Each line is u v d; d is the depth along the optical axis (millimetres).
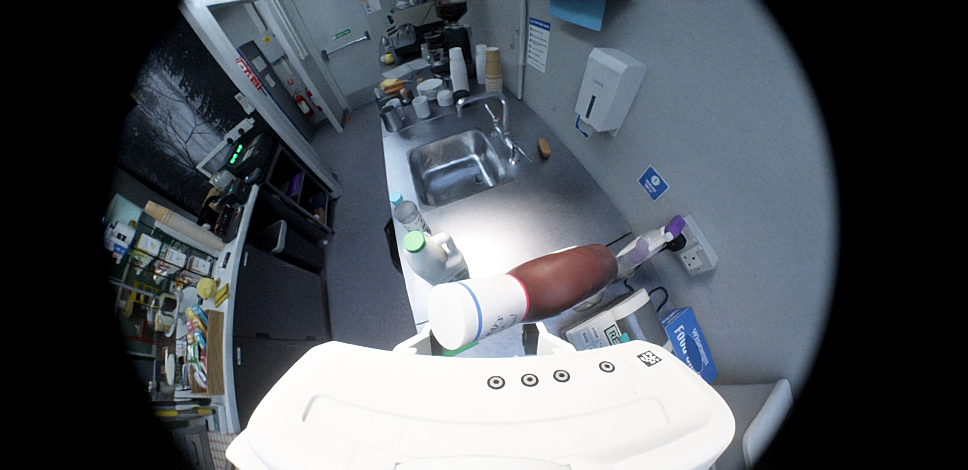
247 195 911
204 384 347
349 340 1318
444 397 67
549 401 61
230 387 423
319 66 2113
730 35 122
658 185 436
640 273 512
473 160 979
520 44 706
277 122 1113
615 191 620
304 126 2529
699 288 367
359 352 90
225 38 574
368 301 1455
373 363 83
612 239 575
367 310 1422
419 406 61
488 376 78
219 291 610
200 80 539
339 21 1761
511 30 737
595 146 633
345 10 1672
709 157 272
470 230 643
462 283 120
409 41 1521
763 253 190
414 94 1122
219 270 690
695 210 345
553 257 161
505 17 716
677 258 432
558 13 405
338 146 2483
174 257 465
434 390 70
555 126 813
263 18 1184
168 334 413
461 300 105
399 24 1269
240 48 1131
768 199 168
